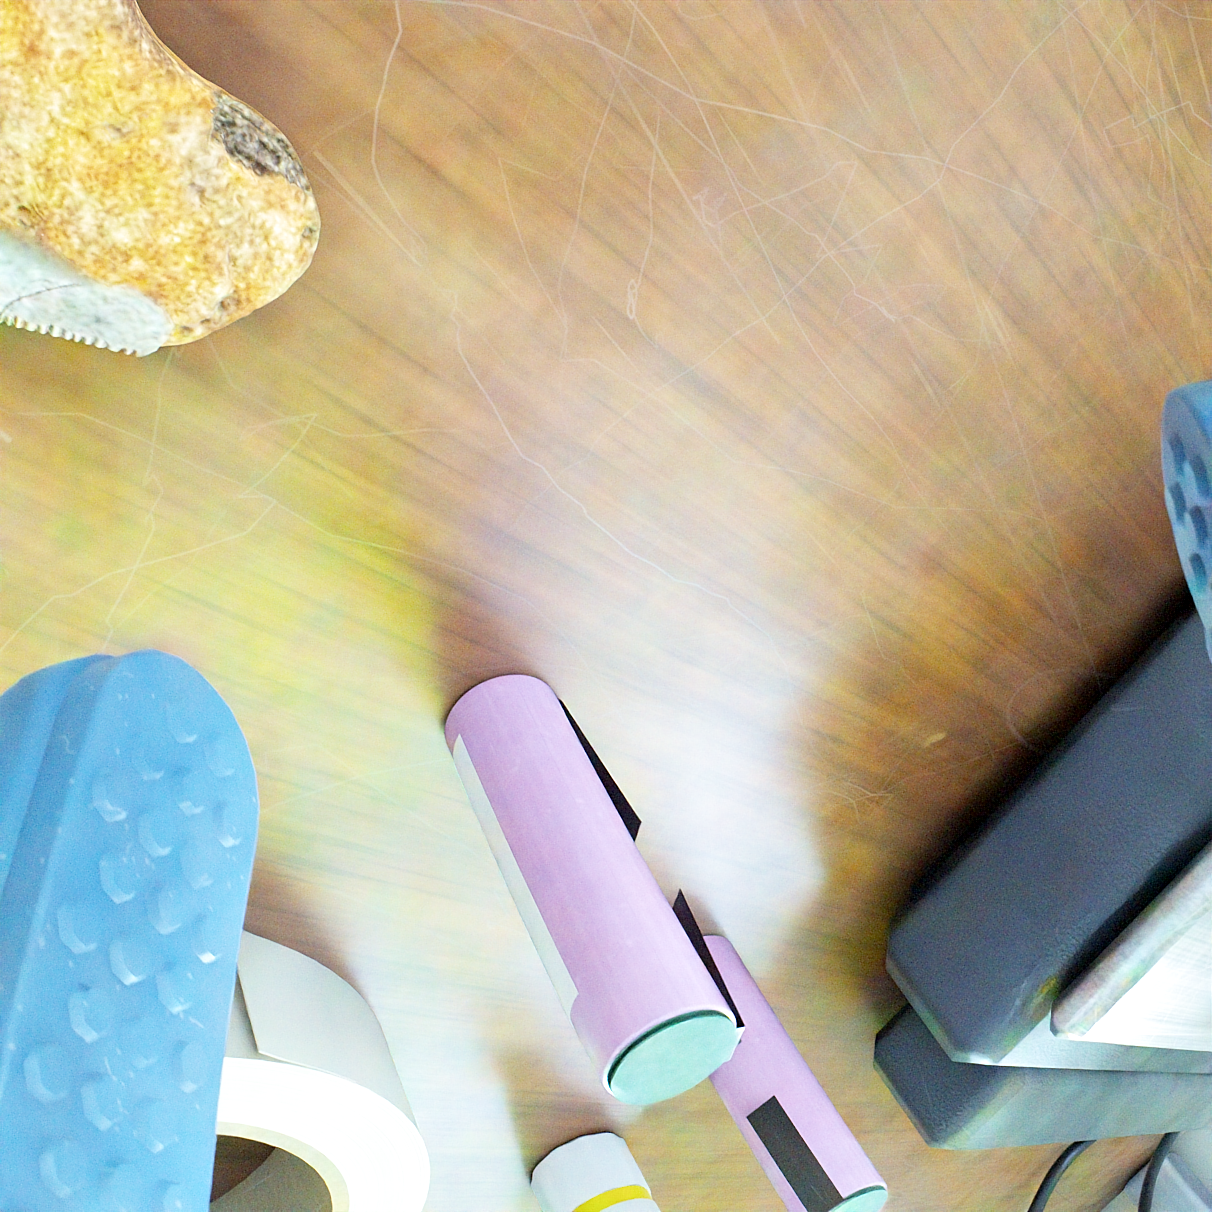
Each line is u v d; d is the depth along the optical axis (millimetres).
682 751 201
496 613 160
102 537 115
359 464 133
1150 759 249
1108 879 243
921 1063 287
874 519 198
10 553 109
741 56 134
